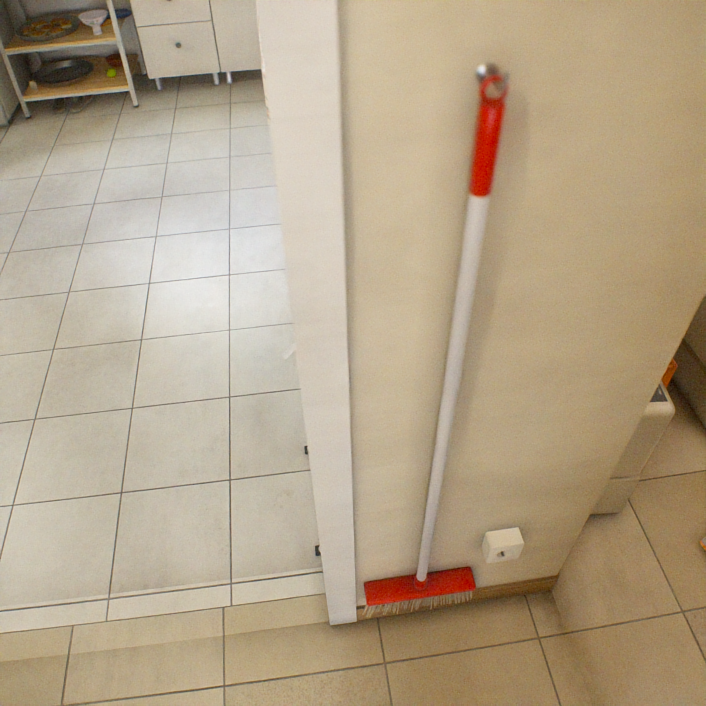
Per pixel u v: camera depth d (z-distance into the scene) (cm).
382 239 73.7
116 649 154.5
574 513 133.9
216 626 158.6
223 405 209.5
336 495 112.0
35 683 148.7
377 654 153.1
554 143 67.4
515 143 66.8
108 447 198.2
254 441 199.0
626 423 110.6
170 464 193.4
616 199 74.1
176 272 259.6
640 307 88.7
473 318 85.6
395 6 54.9
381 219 71.6
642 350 96.0
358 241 73.4
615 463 120.5
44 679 149.3
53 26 353.1
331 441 99.7
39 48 339.0
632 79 63.1
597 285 84.3
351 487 110.7
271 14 53.0
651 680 146.7
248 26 363.0
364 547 131.2
